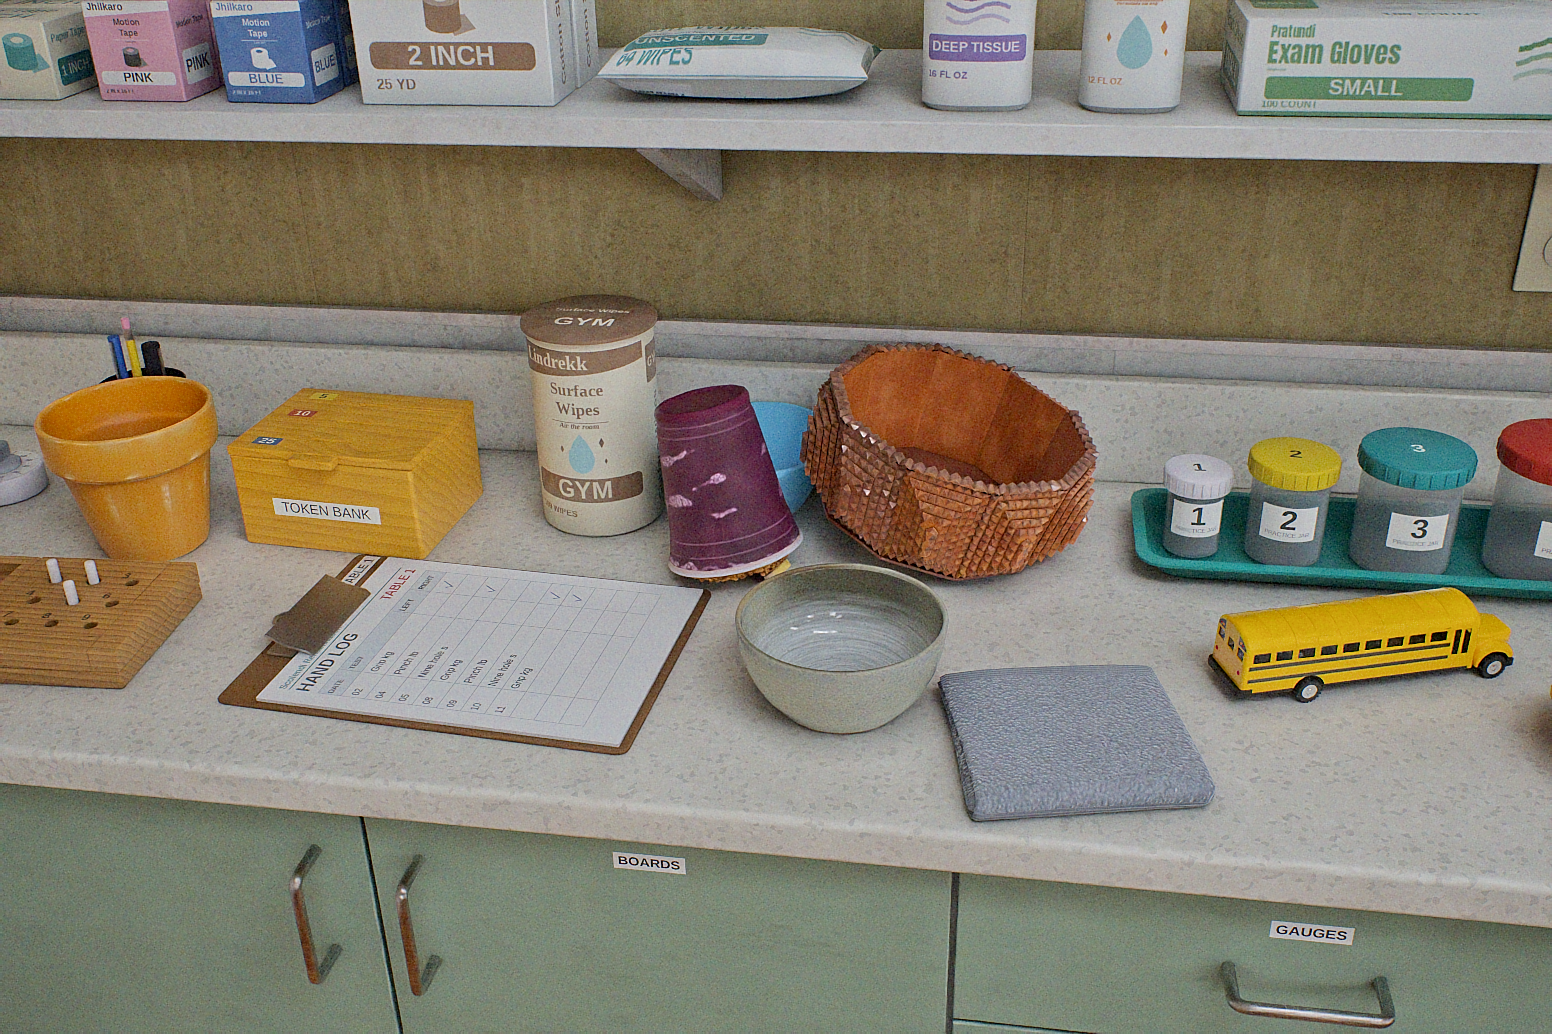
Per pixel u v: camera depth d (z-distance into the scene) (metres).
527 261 1.436
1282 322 1.340
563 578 1.247
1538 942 0.951
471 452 1.368
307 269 1.479
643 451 1.304
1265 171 1.283
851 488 1.183
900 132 1.051
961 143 1.048
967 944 1.031
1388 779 0.995
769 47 1.087
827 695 1.008
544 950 1.101
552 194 1.401
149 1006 1.204
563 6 1.124
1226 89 1.098
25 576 1.215
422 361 1.456
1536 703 1.067
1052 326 1.378
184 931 1.157
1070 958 1.021
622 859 1.047
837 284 1.394
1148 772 0.972
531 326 1.264
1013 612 1.193
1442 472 1.161
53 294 1.541
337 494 1.281
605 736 1.049
